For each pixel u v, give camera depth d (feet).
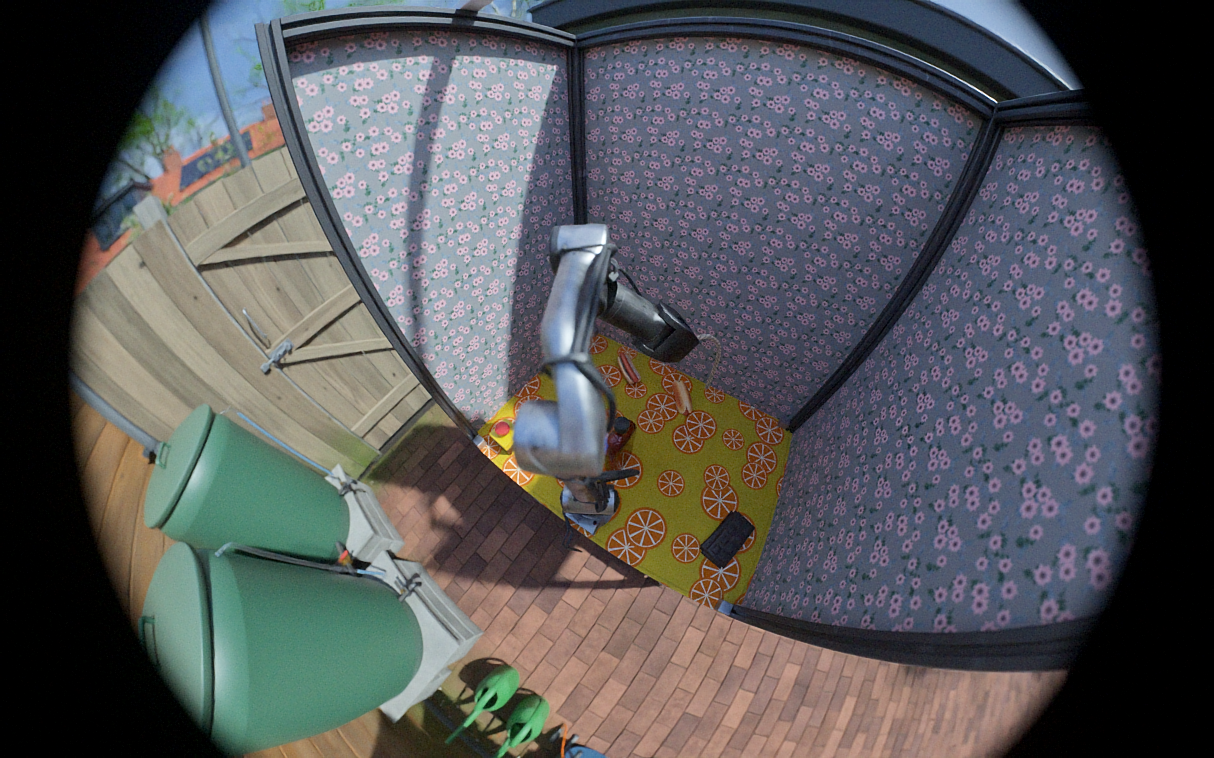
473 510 4.107
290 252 1.873
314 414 2.927
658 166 1.551
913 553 0.470
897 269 1.032
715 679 2.287
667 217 1.805
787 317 1.762
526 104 1.167
